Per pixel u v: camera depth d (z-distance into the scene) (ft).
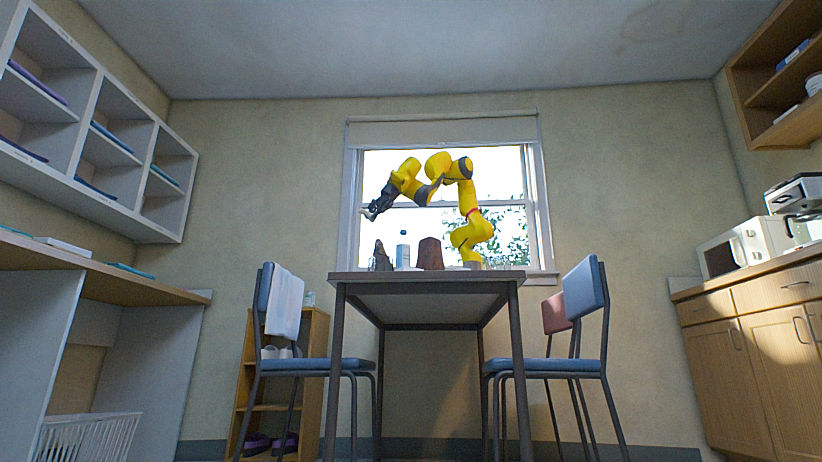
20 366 5.396
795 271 5.405
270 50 8.754
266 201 9.298
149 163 8.126
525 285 8.299
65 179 6.382
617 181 8.914
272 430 7.730
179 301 8.166
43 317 5.586
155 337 8.353
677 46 8.682
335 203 9.177
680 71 9.361
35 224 6.960
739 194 8.649
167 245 9.089
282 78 9.529
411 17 7.912
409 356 7.988
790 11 6.659
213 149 9.827
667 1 7.682
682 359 7.693
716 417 6.971
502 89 9.802
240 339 8.317
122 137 8.283
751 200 8.454
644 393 7.544
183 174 9.512
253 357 7.425
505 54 8.780
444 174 5.938
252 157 9.696
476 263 5.114
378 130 9.600
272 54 8.856
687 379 7.582
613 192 8.837
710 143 9.061
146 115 8.163
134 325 8.461
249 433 7.307
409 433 7.554
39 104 6.336
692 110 9.349
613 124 9.371
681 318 7.779
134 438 7.773
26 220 6.817
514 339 4.206
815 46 6.171
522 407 3.991
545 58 8.903
